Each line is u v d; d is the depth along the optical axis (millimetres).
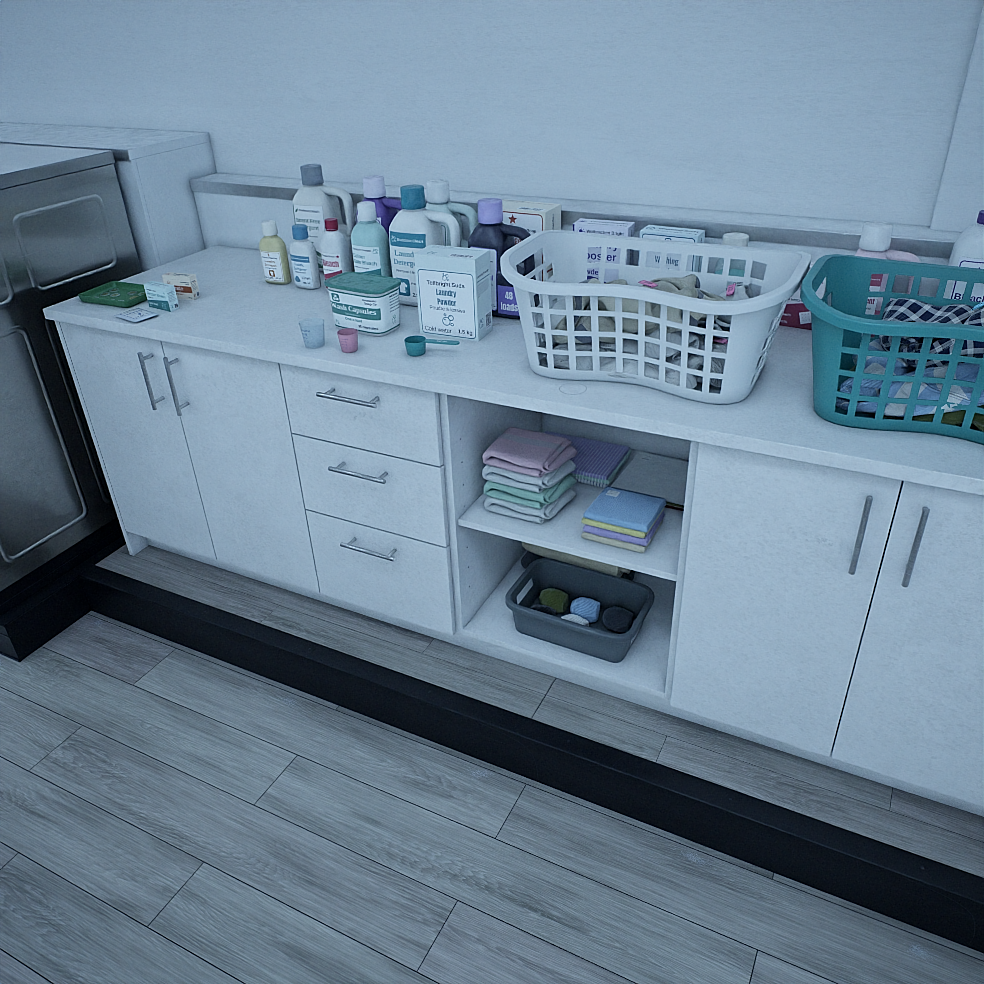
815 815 1870
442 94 2392
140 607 2653
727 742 2055
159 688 2495
